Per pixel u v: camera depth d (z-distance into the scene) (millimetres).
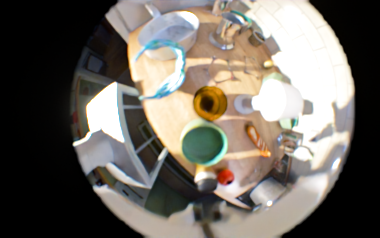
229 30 174
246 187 323
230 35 195
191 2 182
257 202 239
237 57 276
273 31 198
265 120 315
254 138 276
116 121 150
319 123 168
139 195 319
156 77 216
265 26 210
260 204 204
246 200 337
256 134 275
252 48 294
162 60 211
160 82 220
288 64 247
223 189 286
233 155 285
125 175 143
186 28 217
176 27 208
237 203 326
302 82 219
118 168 134
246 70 286
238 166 294
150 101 215
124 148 158
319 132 165
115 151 141
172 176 1068
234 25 150
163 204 511
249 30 293
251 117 295
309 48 99
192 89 244
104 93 124
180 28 213
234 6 218
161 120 225
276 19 134
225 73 266
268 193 238
